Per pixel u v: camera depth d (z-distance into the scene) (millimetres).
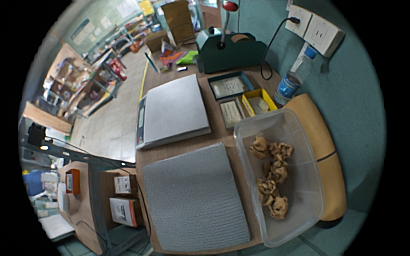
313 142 172
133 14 1741
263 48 300
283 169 189
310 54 122
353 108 91
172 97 328
